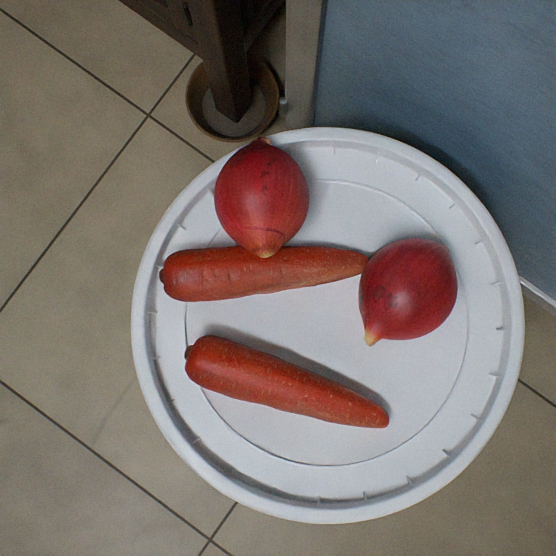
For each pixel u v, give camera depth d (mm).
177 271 545
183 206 574
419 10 488
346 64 641
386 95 644
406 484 568
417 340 581
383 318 522
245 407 576
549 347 990
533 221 681
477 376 578
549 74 457
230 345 548
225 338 581
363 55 603
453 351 580
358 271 569
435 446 572
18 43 1037
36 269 1003
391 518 967
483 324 582
